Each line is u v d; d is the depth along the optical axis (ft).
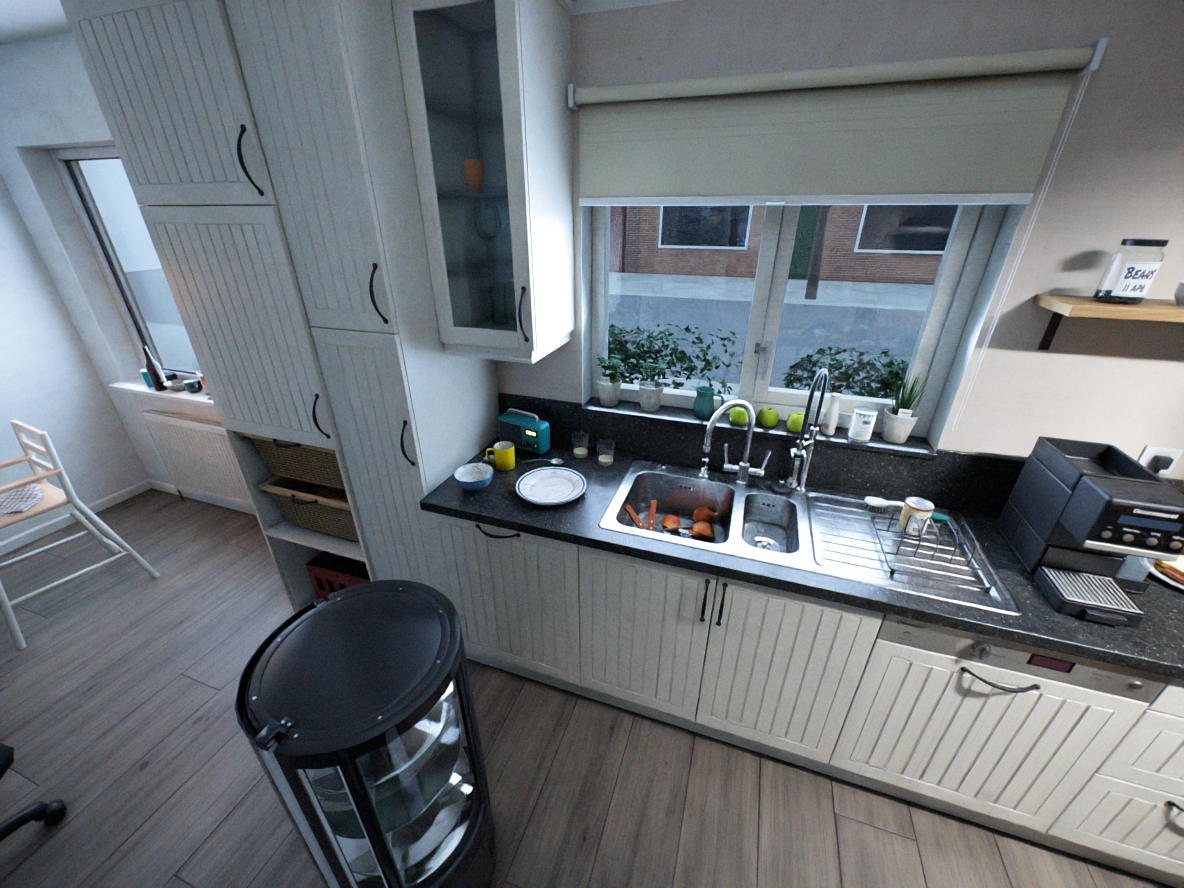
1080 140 3.947
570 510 5.368
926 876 4.769
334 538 6.912
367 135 4.110
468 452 6.419
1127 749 4.009
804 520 5.178
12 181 8.536
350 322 4.906
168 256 5.295
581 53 4.849
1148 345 4.352
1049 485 4.291
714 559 4.612
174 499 11.019
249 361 5.585
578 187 5.404
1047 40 3.776
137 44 4.291
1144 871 4.740
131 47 4.324
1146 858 4.400
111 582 8.557
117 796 5.427
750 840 5.043
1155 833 4.258
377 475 5.772
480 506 5.442
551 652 6.018
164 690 6.627
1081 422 4.769
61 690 6.628
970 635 4.042
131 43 4.307
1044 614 3.980
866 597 4.157
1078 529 3.858
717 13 4.368
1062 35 3.739
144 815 5.256
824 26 4.168
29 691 6.615
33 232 8.946
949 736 4.551
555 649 5.973
